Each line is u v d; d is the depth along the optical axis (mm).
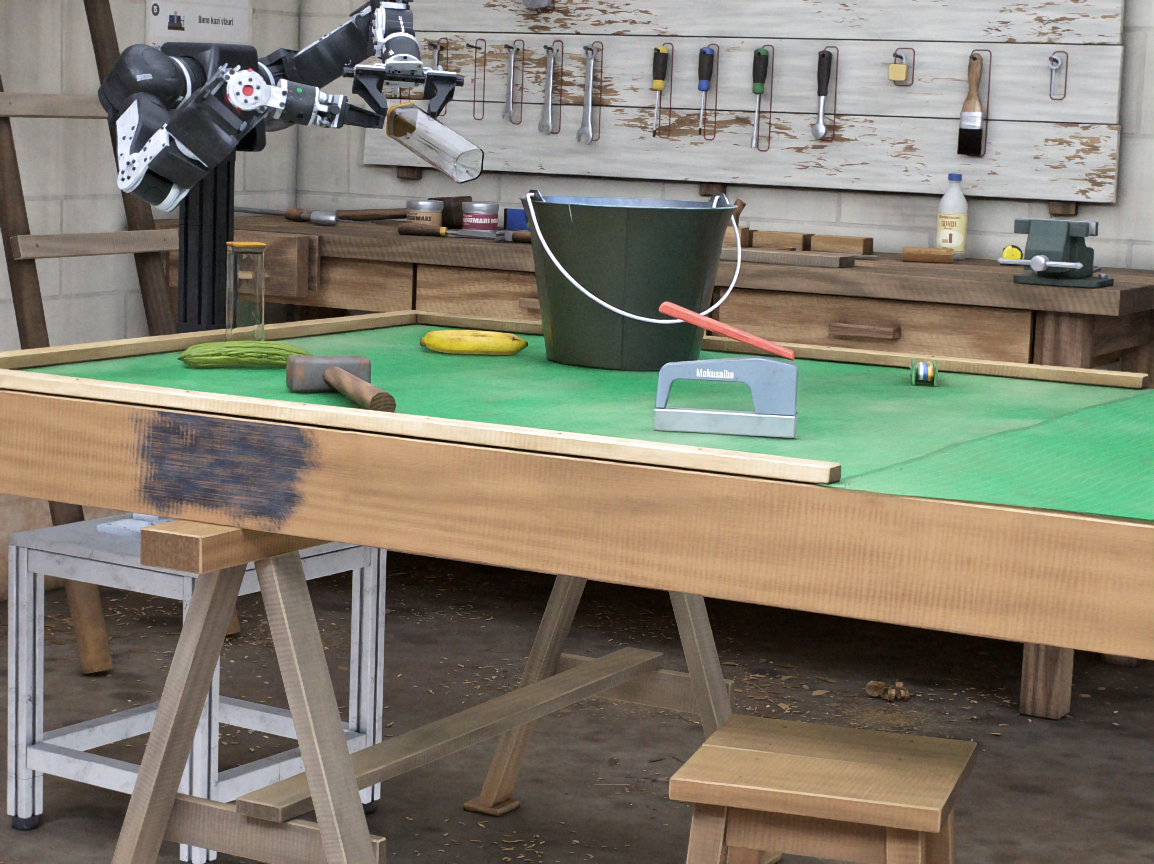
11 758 3752
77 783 4022
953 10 5289
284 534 2763
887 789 2553
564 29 5771
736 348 3720
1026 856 3813
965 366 3539
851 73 5421
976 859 3788
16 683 3736
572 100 5780
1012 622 2338
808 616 5578
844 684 4923
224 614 2944
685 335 3454
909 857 2527
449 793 4043
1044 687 4692
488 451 2614
